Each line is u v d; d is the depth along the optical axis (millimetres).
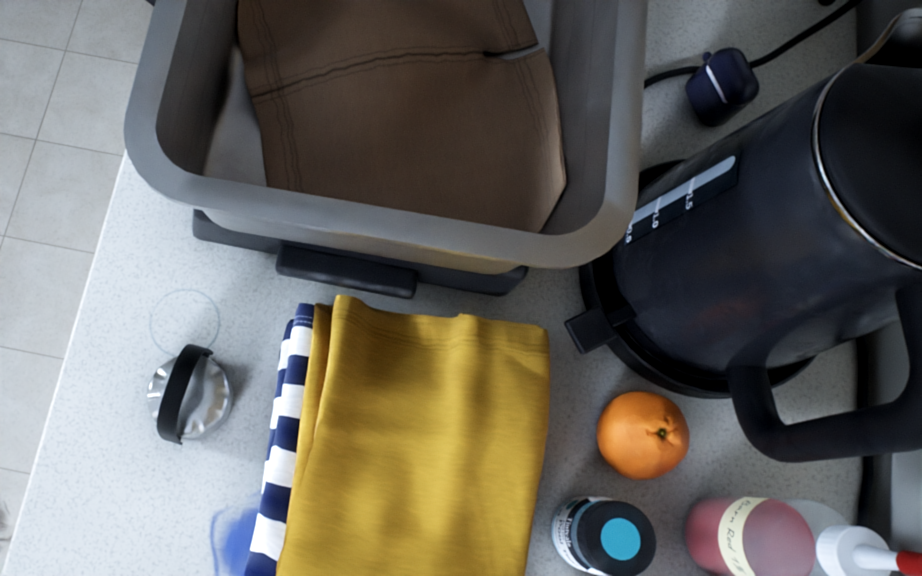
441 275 484
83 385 499
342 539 426
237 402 499
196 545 473
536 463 445
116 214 534
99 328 511
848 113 321
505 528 436
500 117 469
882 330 528
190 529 475
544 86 464
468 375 459
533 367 469
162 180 348
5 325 1421
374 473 440
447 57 458
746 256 376
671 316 450
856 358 517
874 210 310
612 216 348
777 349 418
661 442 447
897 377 506
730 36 587
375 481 438
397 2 464
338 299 487
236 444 491
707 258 402
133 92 361
